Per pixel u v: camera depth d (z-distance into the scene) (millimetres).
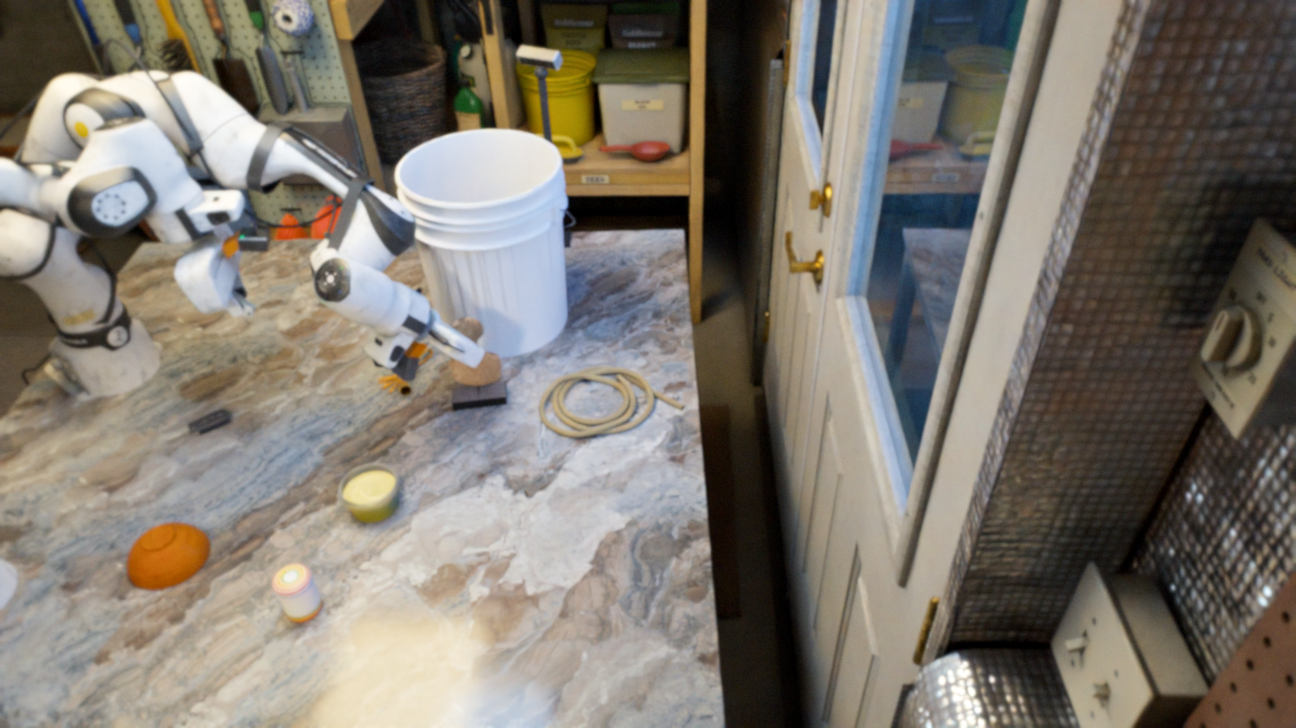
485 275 1631
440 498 1482
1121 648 658
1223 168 521
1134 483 692
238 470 1539
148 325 1869
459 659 1248
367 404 1666
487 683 1219
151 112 1328
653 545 1399
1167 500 694
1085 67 563
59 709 1199
